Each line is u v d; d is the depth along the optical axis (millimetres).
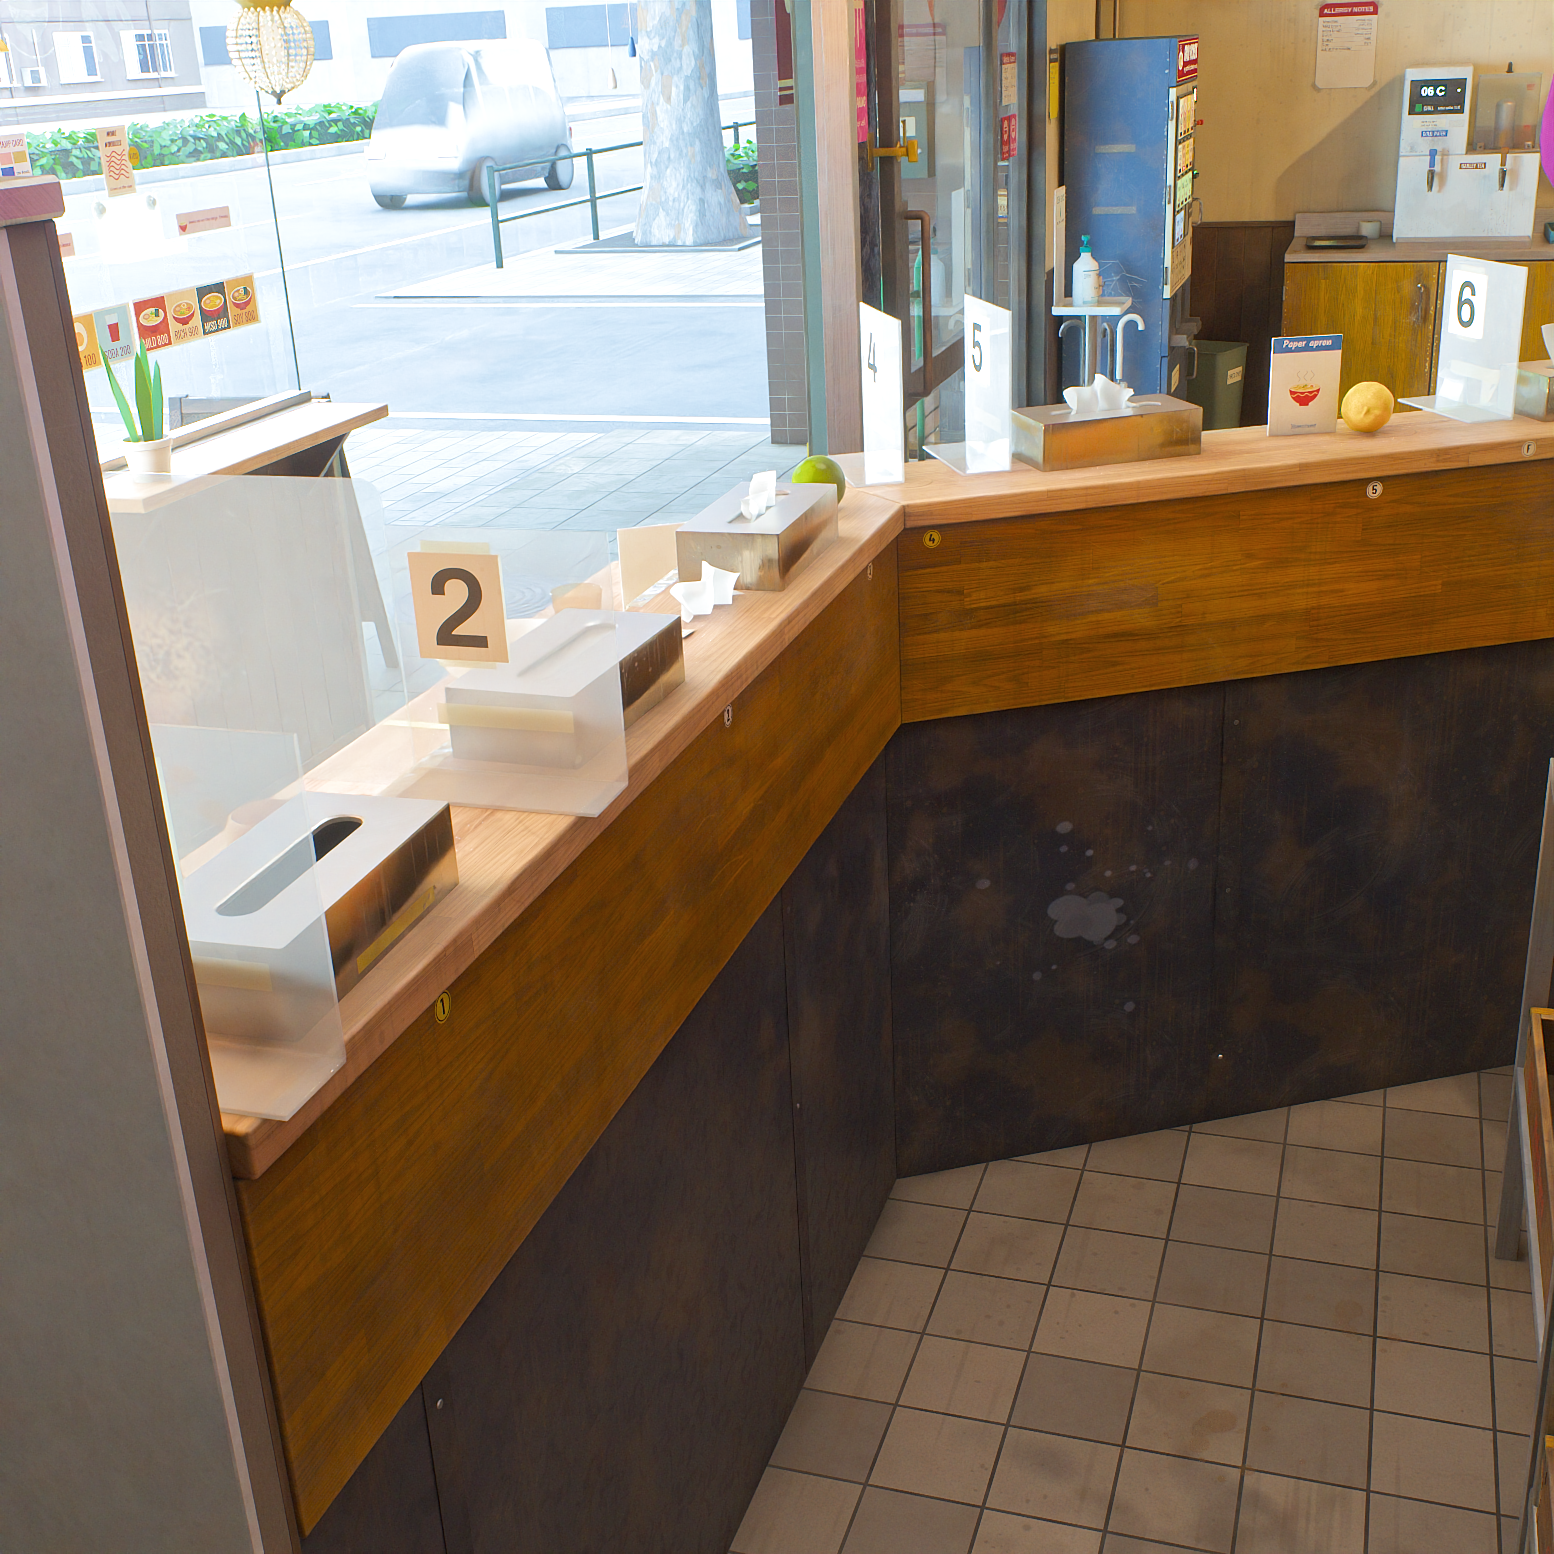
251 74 3580
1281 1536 2220
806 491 2299
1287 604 2713
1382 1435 2368
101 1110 1074
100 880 1008
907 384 4319
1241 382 7030
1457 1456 2328
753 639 1973
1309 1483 2297
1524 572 2793
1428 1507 2252
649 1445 1946
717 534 2132
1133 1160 2962
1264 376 7476
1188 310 6773
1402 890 2985
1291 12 6961
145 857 1025
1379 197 7103
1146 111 6020
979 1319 2617
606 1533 1847
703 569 2060
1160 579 2648
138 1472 1185
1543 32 6733
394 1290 1329
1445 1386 2447
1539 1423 2012
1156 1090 3006
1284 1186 2878
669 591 2158
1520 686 2901
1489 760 2937
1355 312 6758
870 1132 2757
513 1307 1596
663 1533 2009
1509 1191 2643
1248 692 2783
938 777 2707
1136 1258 2728
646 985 1757
